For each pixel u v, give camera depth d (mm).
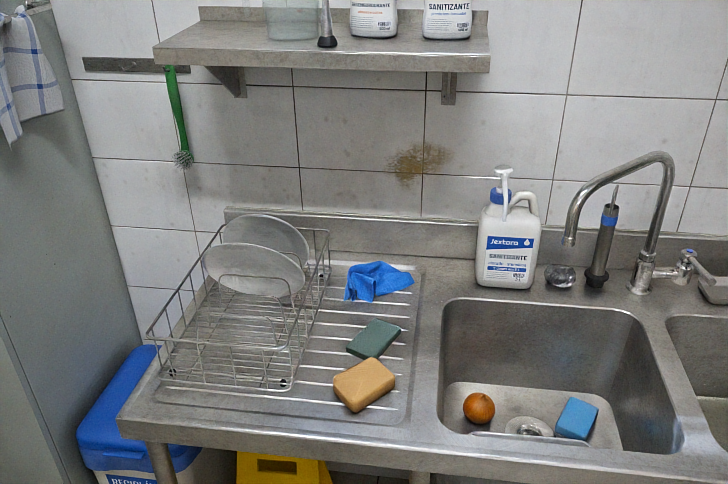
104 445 1447
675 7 1163
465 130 1350
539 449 1004
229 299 1383
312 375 1169
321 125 1392
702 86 1230
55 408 1433
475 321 1394
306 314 1301
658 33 1191
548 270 1403
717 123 1265
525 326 1381
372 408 1094
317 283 1306
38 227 1333
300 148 1430
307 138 1414
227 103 1396
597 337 1367
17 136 1161
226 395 1126
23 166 1273
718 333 1319
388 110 1351
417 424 1053
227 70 1286
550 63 1249
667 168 1215
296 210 1516
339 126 1387
